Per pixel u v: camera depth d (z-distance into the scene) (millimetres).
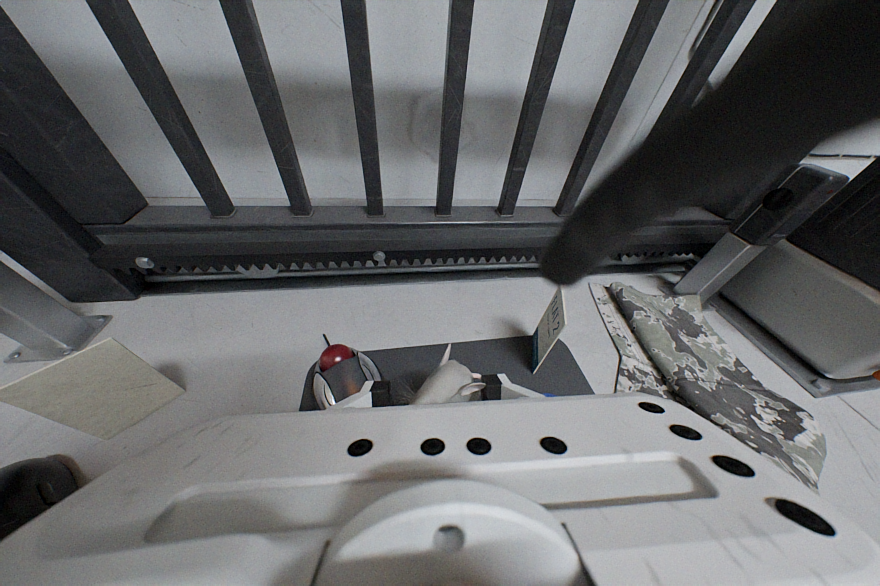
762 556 52
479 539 51
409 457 82
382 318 301
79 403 174
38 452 190
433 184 500
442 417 102
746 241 290
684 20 383
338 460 82
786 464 192
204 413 216
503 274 365
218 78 354
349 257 272
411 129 430
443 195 278
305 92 378
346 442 90
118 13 163
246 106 379
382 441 90
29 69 182
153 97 192
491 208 320
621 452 81
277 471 78
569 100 434
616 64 227
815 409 262
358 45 189
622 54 221
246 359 253
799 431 231
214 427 100
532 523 51
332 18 331
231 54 340
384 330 289
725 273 315
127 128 377
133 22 171
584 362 280
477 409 107
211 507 70
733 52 421
